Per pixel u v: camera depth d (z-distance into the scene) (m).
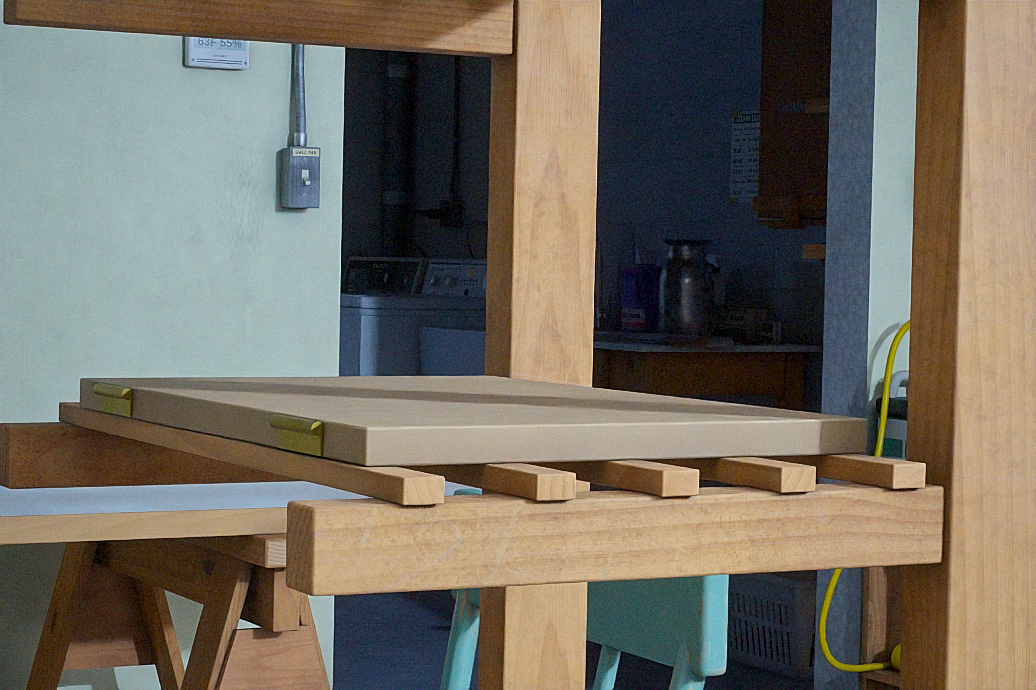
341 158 4.006
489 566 1.008
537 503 1.018
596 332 7.610
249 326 3.938
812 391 6.736
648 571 1.047
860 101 4.578
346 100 9.168
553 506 1.022
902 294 4.589
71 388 3.795
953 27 1.122
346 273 9.149
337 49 3.994
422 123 9.060
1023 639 1.147
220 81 3.896
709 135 7.229
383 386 1.354
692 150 7.316
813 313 6.733
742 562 1.071
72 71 3.774
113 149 3.813
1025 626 1.147
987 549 1.134
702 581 1.699
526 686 1.544
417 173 9.098
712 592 1.699
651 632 1.761
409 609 7.124
